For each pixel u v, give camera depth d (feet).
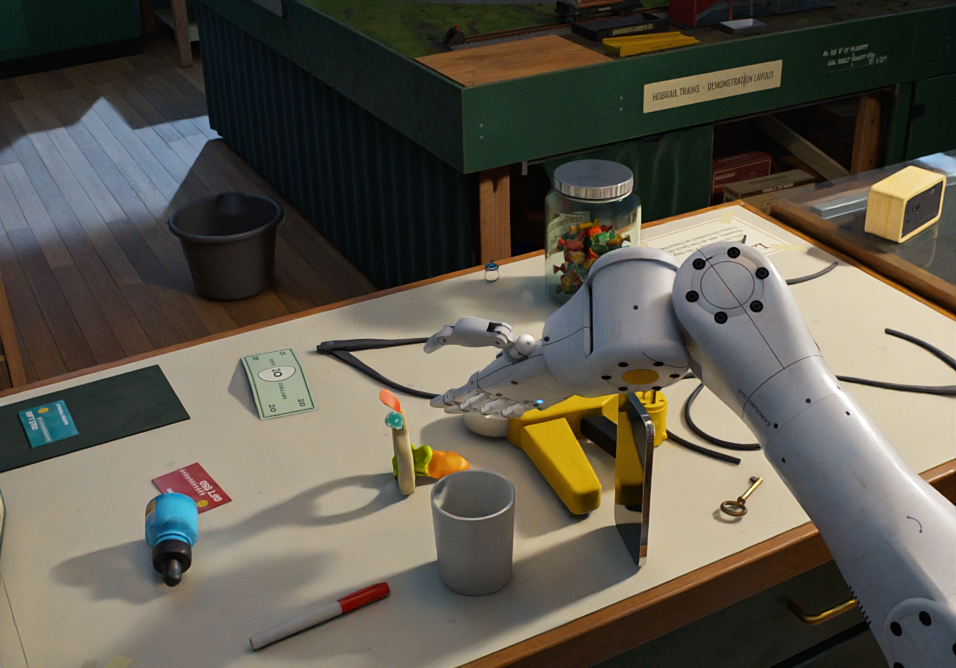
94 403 4.528
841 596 4.133
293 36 12.128
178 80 18.760
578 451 3.987
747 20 10.651
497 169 10.000
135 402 4.528
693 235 5.754
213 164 15.371
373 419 4.406
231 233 12.439
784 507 3.880
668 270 3.059
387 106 10.405
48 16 19.238
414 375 4.674
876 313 5.028
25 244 13.345
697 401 4.458
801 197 5.996
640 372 3.012
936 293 5.103
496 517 3.411
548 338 3.218
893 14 10.922
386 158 10.951
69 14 19.391
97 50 19.851
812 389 2.808
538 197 12.492
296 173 13.450
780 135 13.255
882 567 2.602
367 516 3.900
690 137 10.476
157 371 4.729
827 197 6.005
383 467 4.139
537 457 4.035
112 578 3.646
